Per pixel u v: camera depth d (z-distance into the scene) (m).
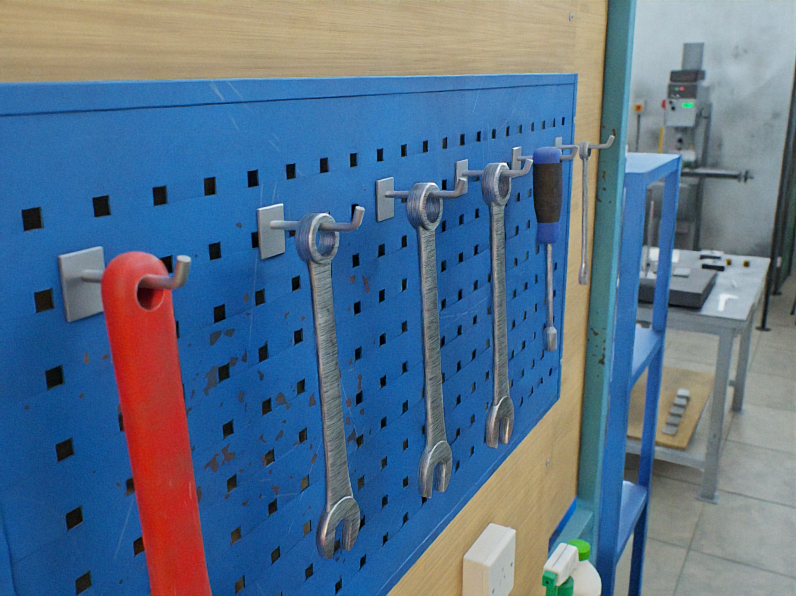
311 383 0.557
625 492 2.158
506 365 0.767
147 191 0.400
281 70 0.513
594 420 1.560
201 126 0.427
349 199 0.569
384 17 0.616
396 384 0.673
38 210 0.369
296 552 0.568
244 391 0.491
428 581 0.845
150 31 0.413
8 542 0.355
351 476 0.625
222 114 0.441
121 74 0.401
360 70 0.596
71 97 0.352
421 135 0.653
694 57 6.501
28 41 0.353
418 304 0.690
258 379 0.502
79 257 0.366
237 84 0.447
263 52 0.495
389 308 0.644
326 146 0.534
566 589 1.020
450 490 0.812
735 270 3.596
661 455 3.226
